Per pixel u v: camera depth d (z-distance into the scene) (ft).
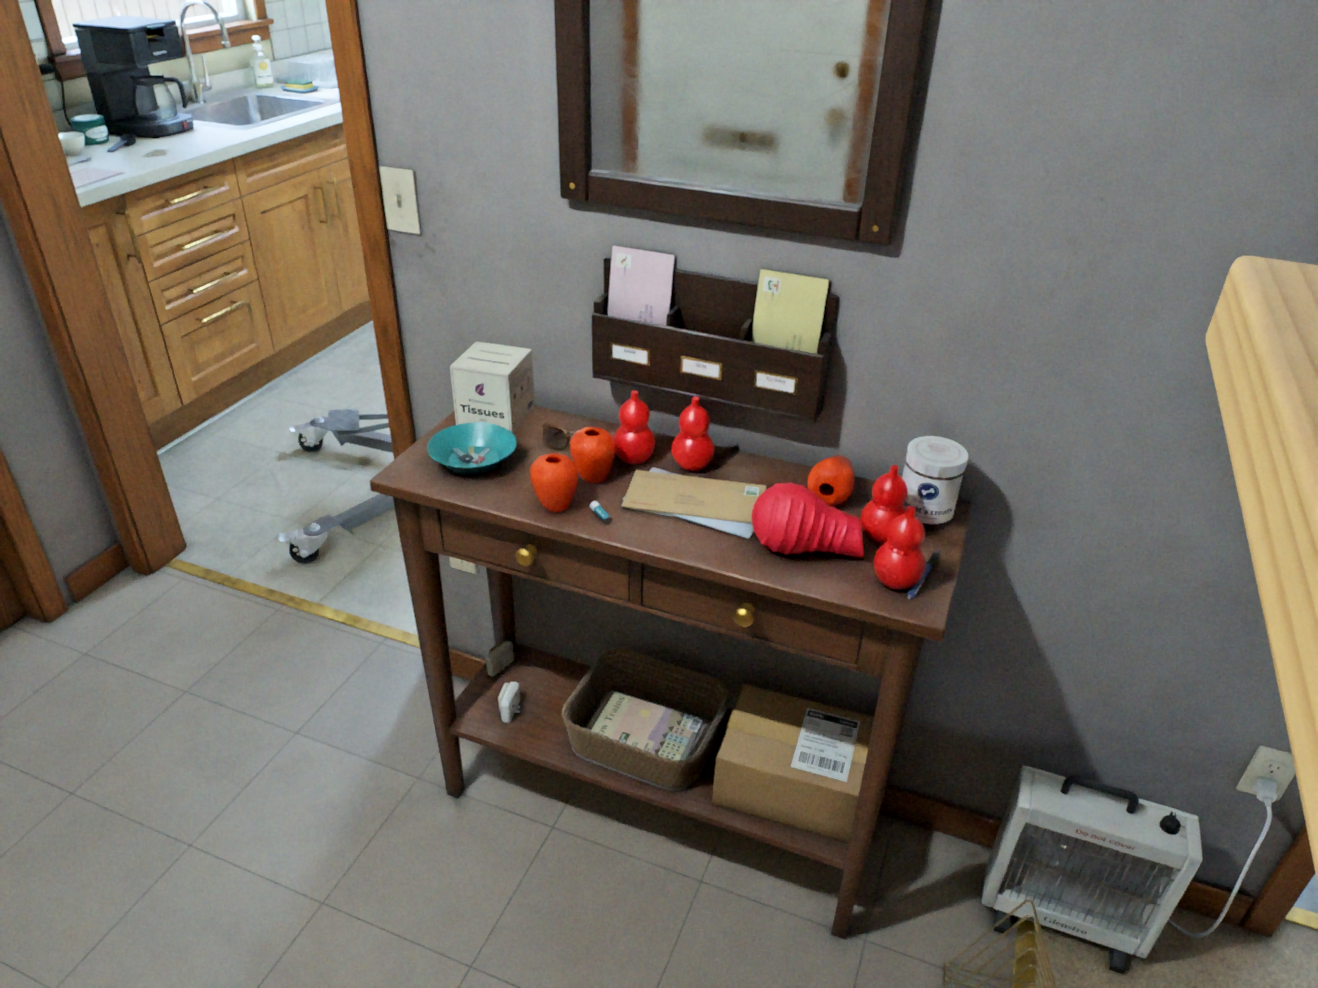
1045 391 4.697
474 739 6.217
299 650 7.868
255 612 8.249
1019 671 5.621
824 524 4.500
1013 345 4.639
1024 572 5.266
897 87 4.159
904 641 4.444
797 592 4.431
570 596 6.729
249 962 5.627
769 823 5.692
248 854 6.243
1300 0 3.546
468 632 7.366
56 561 8.033
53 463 7.797
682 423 5.120
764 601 4.660
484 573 6.944
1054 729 5.744
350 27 5.033
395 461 5.300
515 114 4.993
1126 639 5.241
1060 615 5.320
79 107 10.288
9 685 7.448
